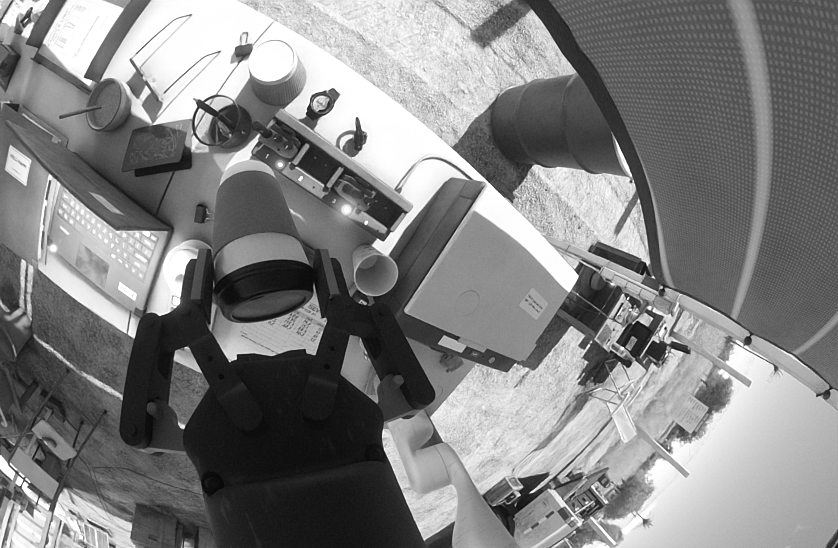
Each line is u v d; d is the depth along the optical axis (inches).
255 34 13.63
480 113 51.09
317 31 35.50
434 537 144.36
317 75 16.59
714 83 4.28
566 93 33.59
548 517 102.96
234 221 5.53
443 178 22.90
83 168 9.38
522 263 21.43
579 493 123.39
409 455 18.04
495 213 18.87
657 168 11.11
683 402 132.34
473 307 21.17
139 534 39.68
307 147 16.52
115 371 39.70
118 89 9.90
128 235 14.26
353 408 4.09
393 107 19.38
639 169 12.62
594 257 33.95
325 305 5.77
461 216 18.80
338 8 34.72
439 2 39.31
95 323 35.06
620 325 69.38
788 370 8.27
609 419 170.46
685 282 17.74
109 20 6.94
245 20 12.82
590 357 105.42
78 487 36.79
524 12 44.62
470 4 41.02
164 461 51.78
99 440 40.32
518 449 115.23
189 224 16.88
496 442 102.23
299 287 5.76
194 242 16.84
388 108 19.29
